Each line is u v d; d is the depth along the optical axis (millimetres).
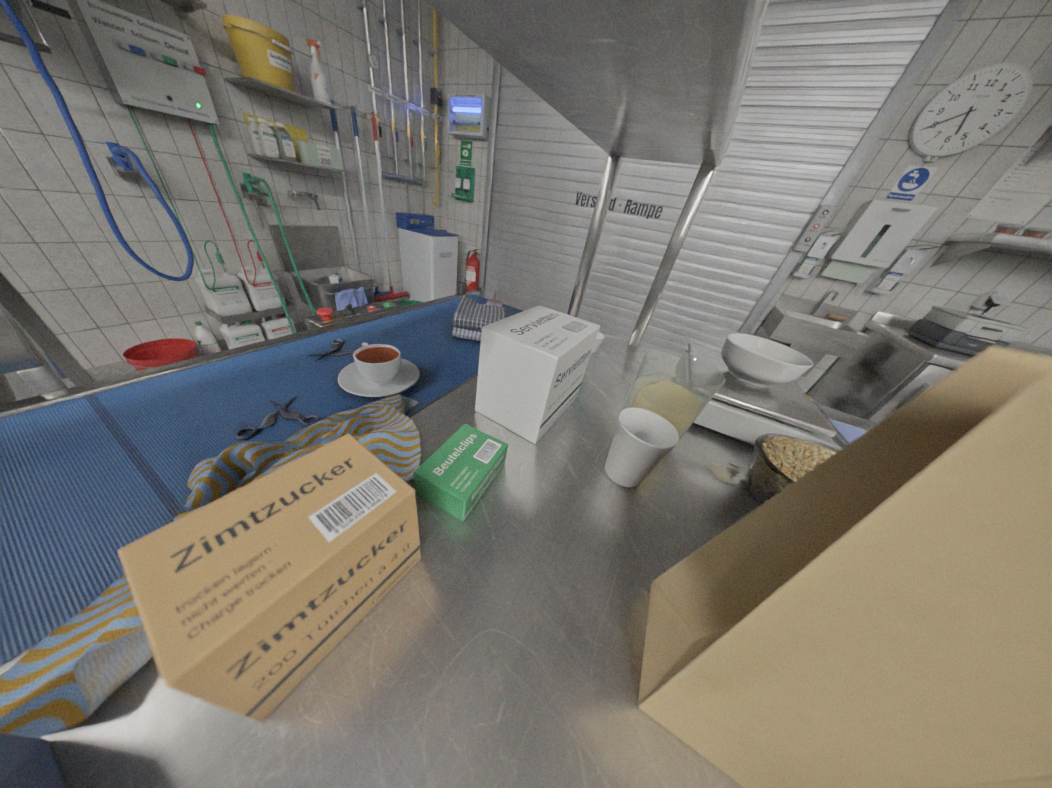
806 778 161
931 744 122
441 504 311
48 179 1237
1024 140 1317
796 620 134
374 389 530
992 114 1310
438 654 218
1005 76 1259
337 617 199
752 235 1884
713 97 298
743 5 175
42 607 236
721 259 2013
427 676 208
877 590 114
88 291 1431
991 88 1286
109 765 160
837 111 1513
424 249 2633
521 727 194
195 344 1675
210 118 1474
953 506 96
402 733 185
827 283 1833
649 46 231
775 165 1702
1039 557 87
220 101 1545
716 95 292
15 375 1554
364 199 2256
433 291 2819
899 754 130
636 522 340
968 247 1422
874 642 119
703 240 2022
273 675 170
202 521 172
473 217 2912
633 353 774
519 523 317
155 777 159
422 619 235
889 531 107
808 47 1479
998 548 92
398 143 2423
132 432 386
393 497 203
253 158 1734
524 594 260
